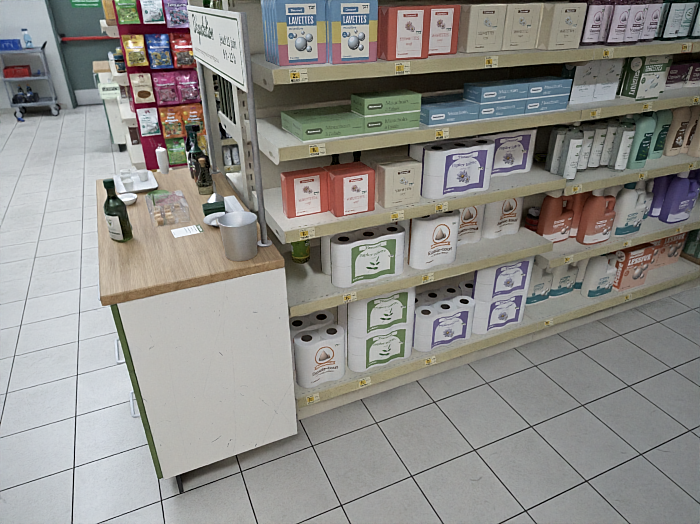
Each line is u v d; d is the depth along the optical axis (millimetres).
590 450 2060
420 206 1974
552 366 2519
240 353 1729
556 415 2229
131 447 2085
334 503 1852
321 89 2075
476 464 2001
